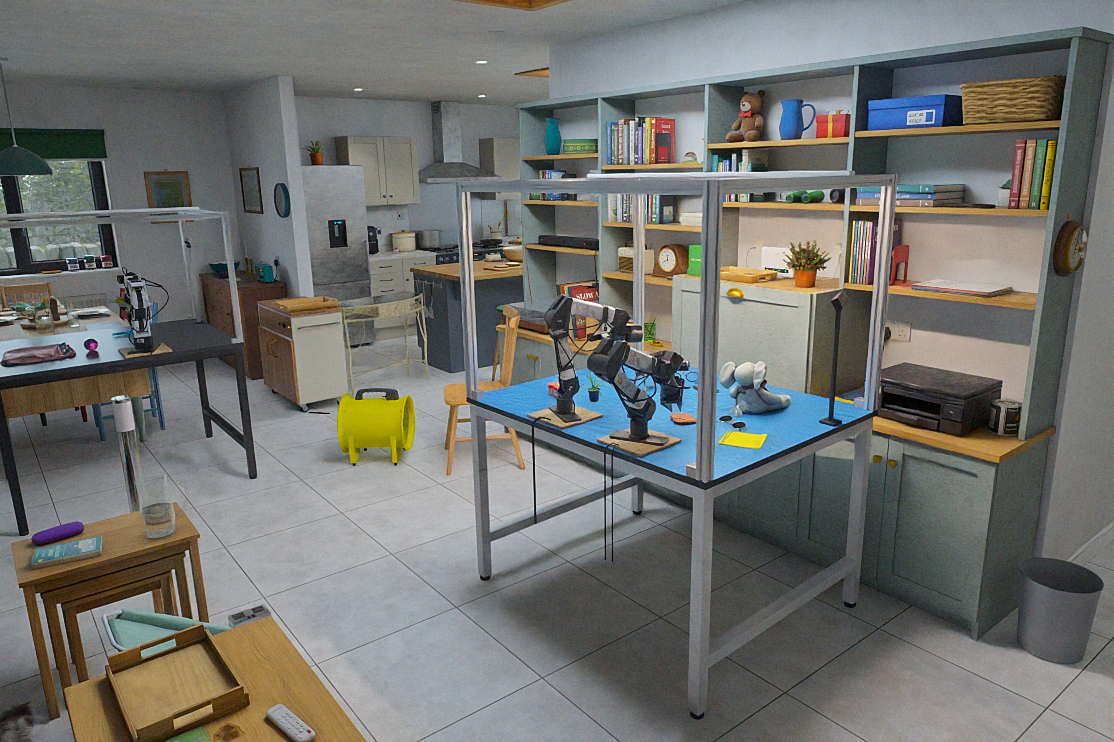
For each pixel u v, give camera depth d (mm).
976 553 2845
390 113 8556
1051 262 2712
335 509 4172
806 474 3387
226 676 2113
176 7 3703
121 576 2663
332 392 5958
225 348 4366
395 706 2619
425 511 4128
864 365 3567
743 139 3779
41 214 4221
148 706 1999
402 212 8841
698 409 2274
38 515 4163
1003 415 2897
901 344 3457
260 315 6233
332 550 3717
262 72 6065
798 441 2640
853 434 2893
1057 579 2922
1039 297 2736
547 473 4618
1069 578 2895
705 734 2464
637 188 2317
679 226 4036
